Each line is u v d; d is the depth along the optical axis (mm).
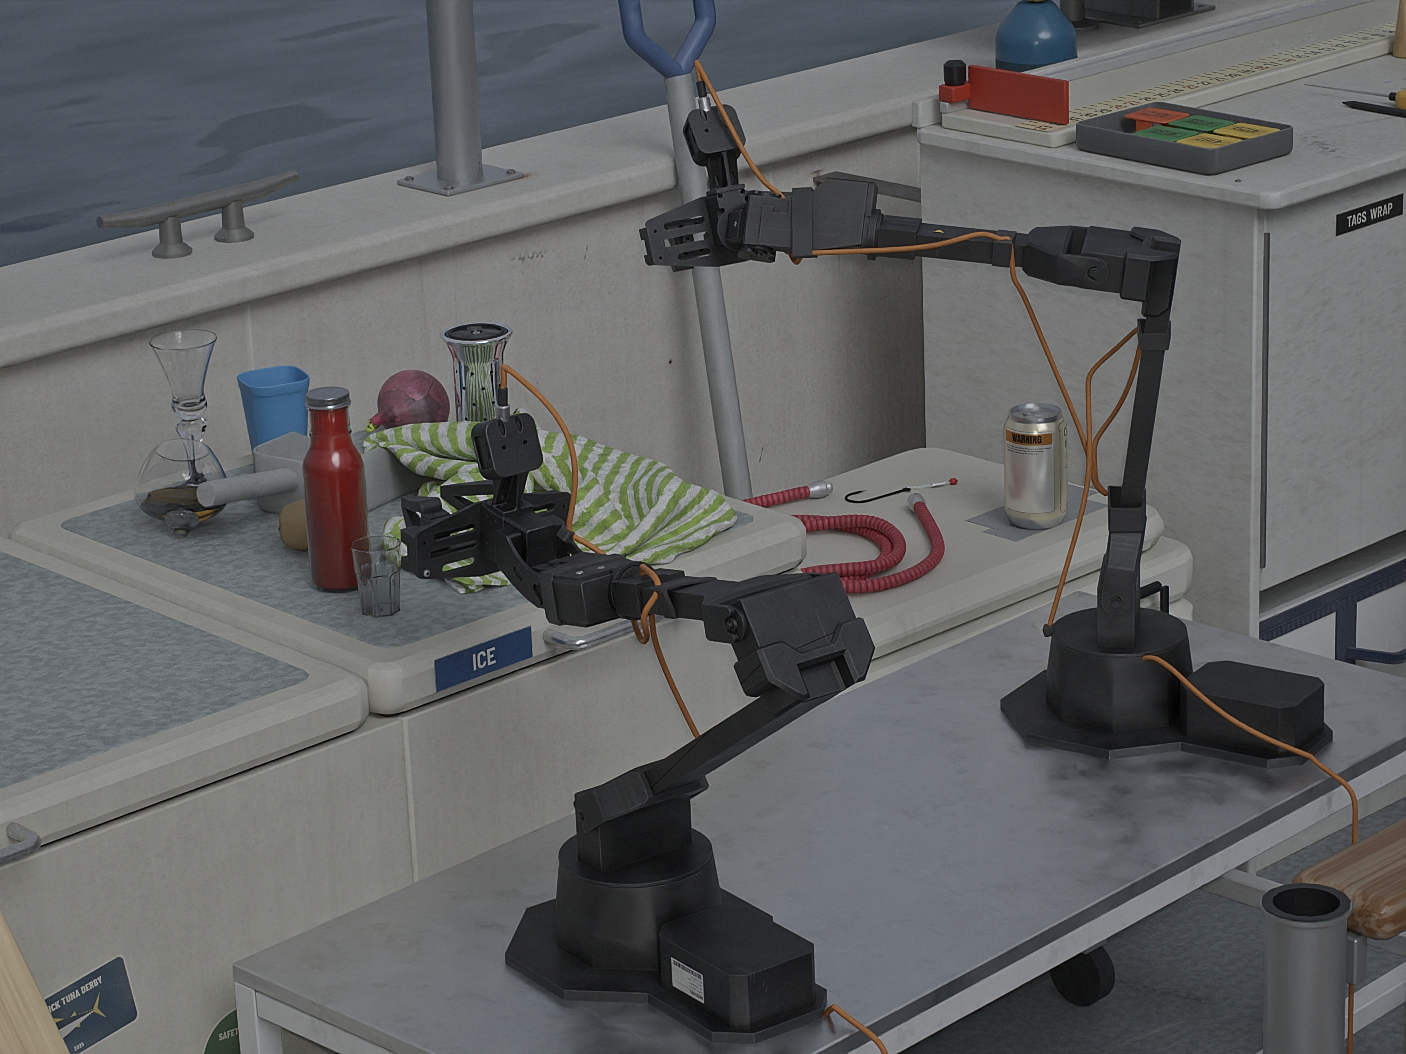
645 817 2842
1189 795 3130
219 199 3750
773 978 2729
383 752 3048
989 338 4071
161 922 2921
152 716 2946
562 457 3427
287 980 2858
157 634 3126
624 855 2839
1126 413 3948
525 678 3145
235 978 2894
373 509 3422
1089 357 3967
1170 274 3142
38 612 3190
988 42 4577
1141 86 4125
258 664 3048
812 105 4273
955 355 4118
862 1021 2752
